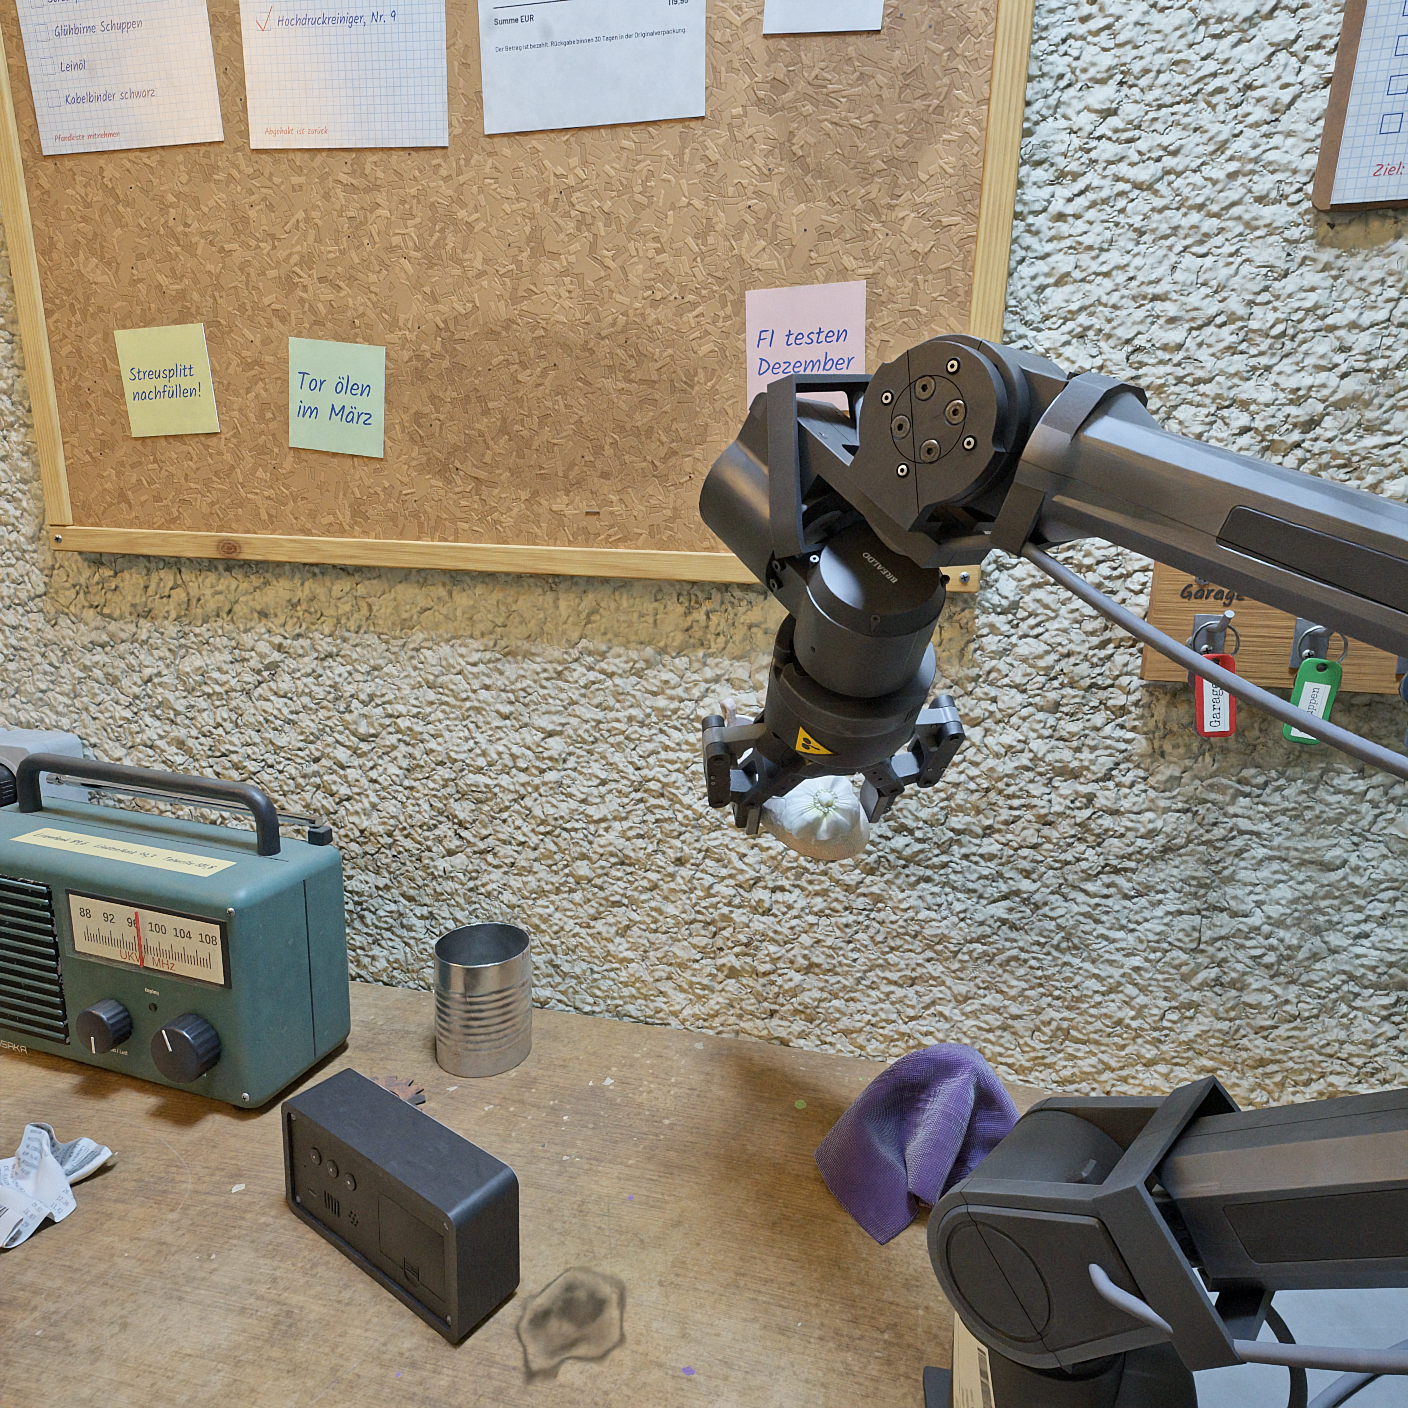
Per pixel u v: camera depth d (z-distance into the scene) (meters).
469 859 0.741
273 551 0.703
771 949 0.694
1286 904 0.602
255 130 0.646
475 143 0.614
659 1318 0.469
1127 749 0.609
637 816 0.700
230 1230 0.520
